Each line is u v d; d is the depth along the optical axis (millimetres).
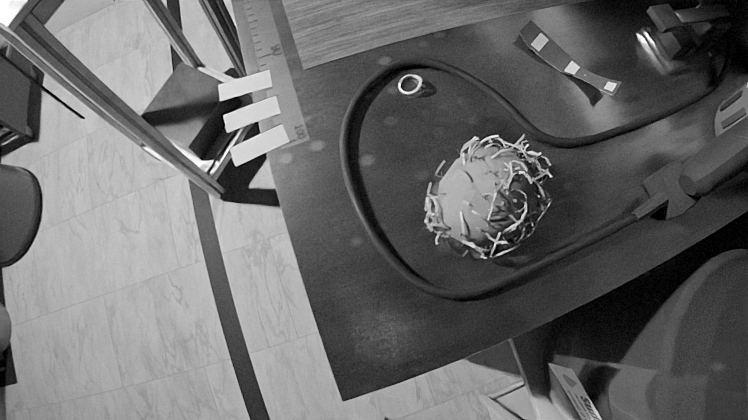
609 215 318
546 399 596
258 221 1263
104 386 1106
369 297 302
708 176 254
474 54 362
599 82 343
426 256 310
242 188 1294
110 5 1553
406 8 376
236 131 1198
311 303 301
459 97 348
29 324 1154
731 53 351
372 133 339
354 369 287
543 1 382
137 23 1510
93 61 1462
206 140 1133
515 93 350
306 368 1139
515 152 314
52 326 1156
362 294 303
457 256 310
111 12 1539
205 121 1086
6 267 1212
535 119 343
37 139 1363
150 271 1217
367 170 330
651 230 314
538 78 355
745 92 289
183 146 1093
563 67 358
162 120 1090
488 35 368
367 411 1103
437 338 293
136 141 1154
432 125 341
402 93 350
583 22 376
